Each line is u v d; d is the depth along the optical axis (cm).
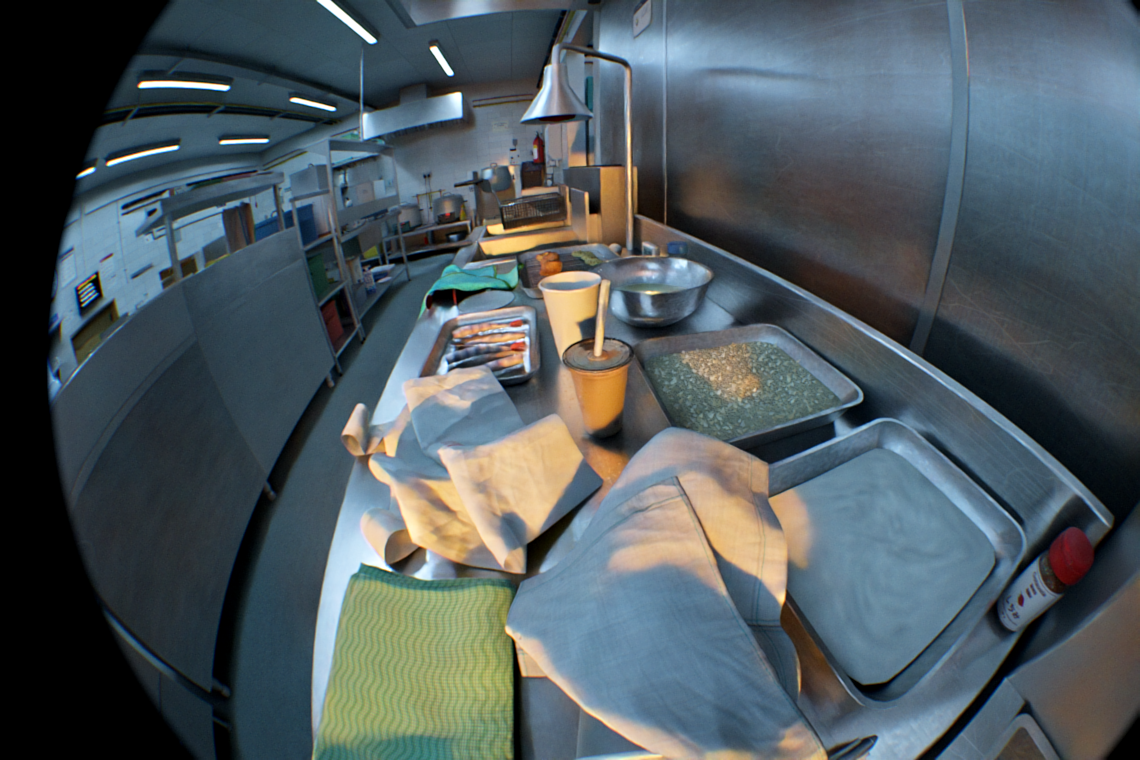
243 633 45.7
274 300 119.3
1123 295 12.4
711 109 72.7
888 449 32.1
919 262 37.2
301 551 85.7
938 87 25.7
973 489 23.6
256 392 100.4
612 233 108.4
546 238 138.2
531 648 15.0
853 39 33.2
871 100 35.6
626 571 17.5
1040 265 21.6
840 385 39.8
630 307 53.5
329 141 160.3
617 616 15.2
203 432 61.5
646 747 8.5
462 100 376.1
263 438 100.4
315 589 75.2
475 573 23.3
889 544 22.8
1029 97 15.6
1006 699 9.2
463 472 25.1
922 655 14.4
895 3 24.0
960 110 24.3
